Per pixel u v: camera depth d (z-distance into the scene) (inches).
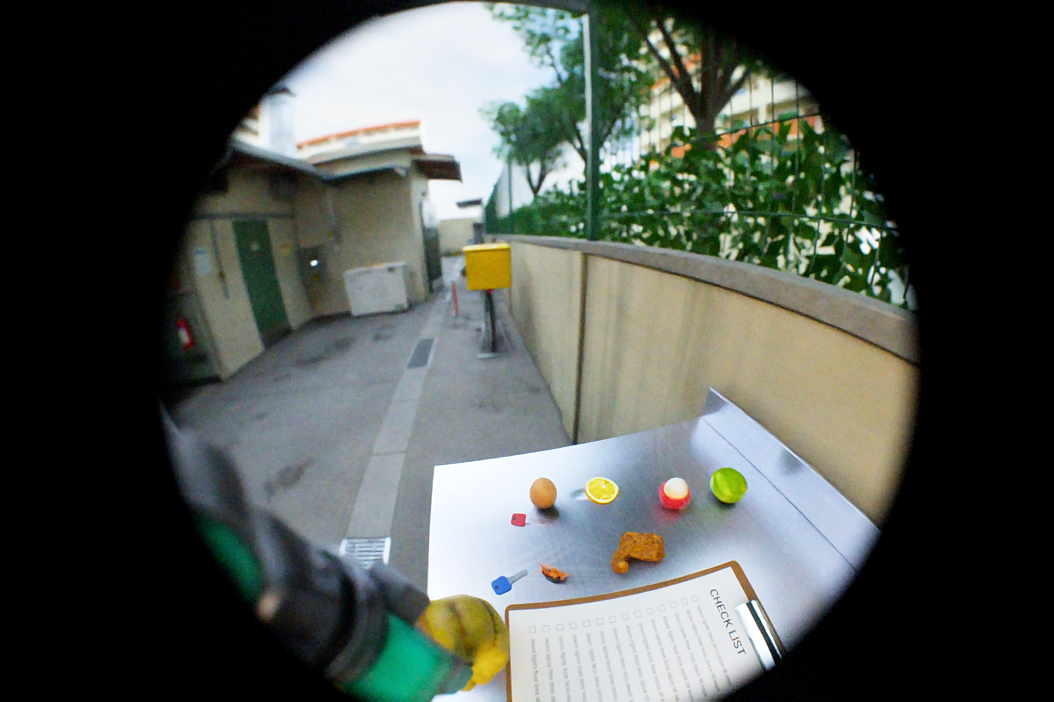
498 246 94.36
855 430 11.11
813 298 13.17
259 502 45.59
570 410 67.28
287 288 158.94
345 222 173.54
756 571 10.72
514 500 16.68
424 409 83.24
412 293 209.41
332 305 196.45
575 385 61.59
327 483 54.43
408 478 58.40
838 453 12.16
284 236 151.06
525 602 10.97
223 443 60.53
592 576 12.08
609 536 14.15
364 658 3.00
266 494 48.07
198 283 78.34
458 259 568.51
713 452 19.44
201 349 87.70
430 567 12.38
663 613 9.79
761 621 7.95
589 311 51.94
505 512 15.86
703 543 12.96
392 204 177.49
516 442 70.22
